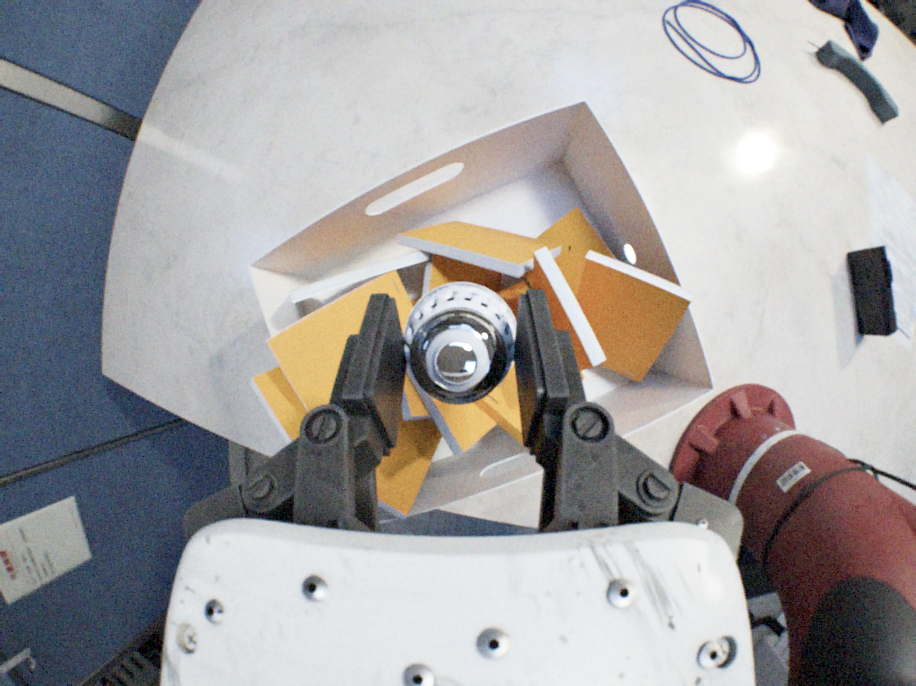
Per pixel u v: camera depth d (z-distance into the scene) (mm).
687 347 246
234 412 414
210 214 398
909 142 217
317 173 373
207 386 418
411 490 273
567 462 65
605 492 60
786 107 279
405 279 365
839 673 53
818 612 93
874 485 123
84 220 428
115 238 437
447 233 297
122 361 450
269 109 375
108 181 458
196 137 396
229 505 66
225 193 393
